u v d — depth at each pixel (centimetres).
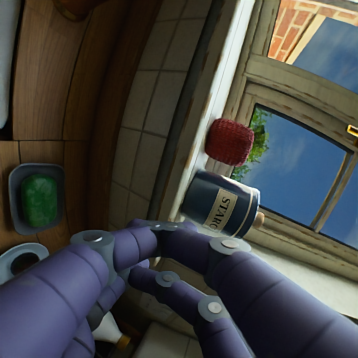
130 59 15.4
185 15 11.7
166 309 21.8
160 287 7.5
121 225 25.0
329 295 15.7
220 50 10.2
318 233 26.8
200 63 14.1
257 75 22.9
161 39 14.0
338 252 23.2
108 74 17.4
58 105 13.7
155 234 7.3
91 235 5.0
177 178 15.5
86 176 24.5
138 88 17.3
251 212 17.3
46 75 10.1
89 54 13.4
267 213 31.9
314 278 20.8
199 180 20.1
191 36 12.6
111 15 11.9
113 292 6.6
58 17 7.3
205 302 6.0
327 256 23.5
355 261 20.7
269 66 21.0
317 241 26.0
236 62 20.6
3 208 10.4
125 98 18.1
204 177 20.5
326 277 21.2
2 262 10.1
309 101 19.9
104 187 22.7
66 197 21.1
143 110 17.9
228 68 15.1
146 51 15.3
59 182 17.7
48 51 8.8
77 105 16.5
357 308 11.9
